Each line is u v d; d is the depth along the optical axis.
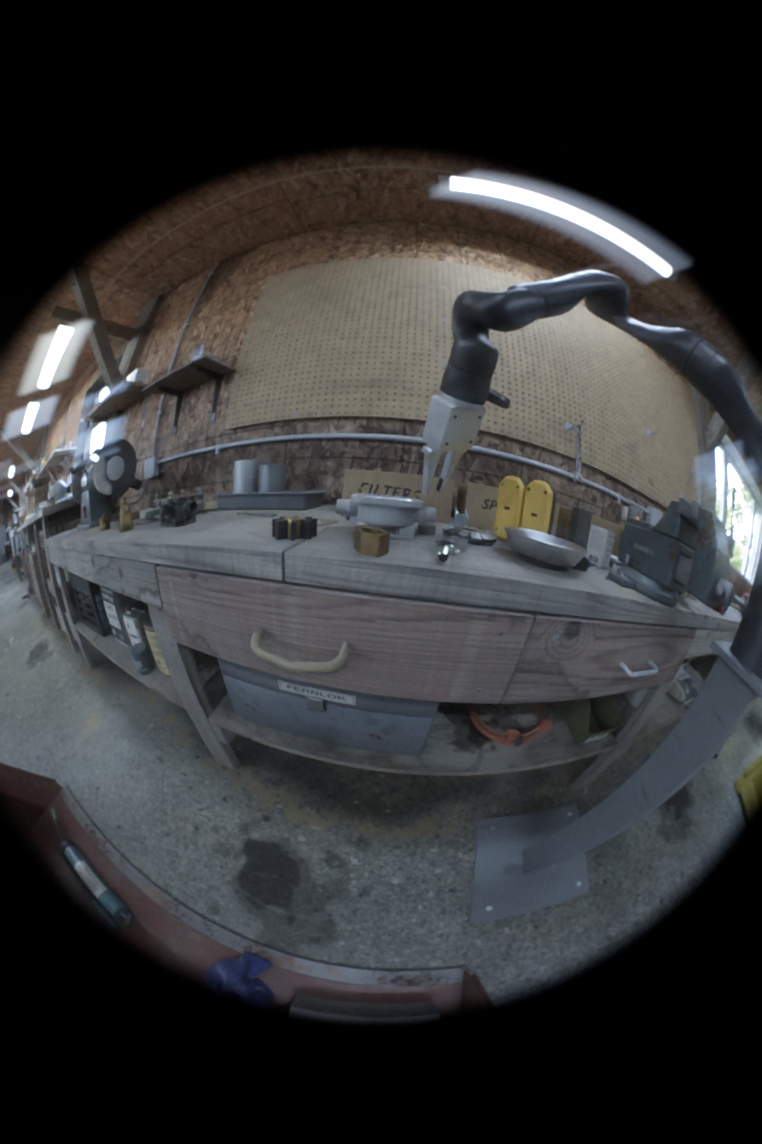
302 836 0.472
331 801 0.617
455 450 0.427
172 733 0.687
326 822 0.538
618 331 0.313
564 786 0.577
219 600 0.332
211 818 0.430
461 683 0.328
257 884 0.261
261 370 0.690
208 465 0.872
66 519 0.652
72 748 0.297
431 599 0.295
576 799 0.497
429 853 0.438
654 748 0.521
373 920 0.205
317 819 0.543
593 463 0.660
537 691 0.321
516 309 0.148
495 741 0.560
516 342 0.538
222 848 0.340
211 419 0.793
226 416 0.791
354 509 0.407
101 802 0.217
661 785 0.111
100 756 0.381
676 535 0.201
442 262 0.384
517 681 0.318
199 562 0.318
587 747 0.471
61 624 0.843
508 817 0.515
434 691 0.337
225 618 0.341
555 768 0.675
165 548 0.319
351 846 0.463
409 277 0.459
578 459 0.611
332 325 0.601
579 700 0.556
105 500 0.613
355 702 0.488
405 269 0.436
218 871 0.254
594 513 0.748
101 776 0.309
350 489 0.665
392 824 0.550
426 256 0.386
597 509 0.740
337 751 0.535
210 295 0.478
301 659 0.345
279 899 0.231
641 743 0.598
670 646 0.261
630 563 0.343
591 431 0.614
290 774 0.692
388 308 0.551
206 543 0.316
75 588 0.606
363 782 0.704
